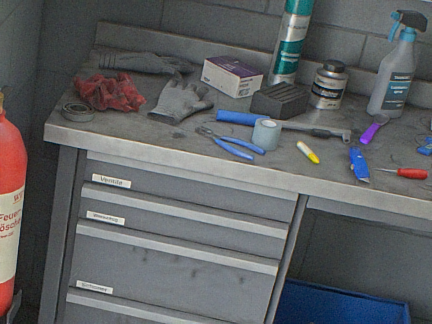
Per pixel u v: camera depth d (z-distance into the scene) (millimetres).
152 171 2153
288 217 2165
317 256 2780
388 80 2322
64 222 2296
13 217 2006
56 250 2339
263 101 2276
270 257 2224
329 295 2726
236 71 2367
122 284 2346
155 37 2525
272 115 2272
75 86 2270
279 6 2457
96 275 2350
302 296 2745
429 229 2107
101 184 2229
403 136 2296
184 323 2332
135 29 2526
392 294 2788
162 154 2106
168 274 2305
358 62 2484
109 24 2534
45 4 2586
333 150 2186
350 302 2724
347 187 2052
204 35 2535
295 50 2361
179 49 2527
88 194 2215
